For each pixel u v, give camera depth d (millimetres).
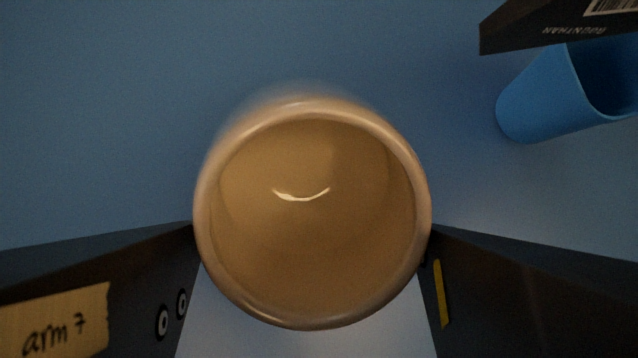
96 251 72
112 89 312
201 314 293
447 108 338
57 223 293
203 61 323
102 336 68
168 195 304
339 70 334
